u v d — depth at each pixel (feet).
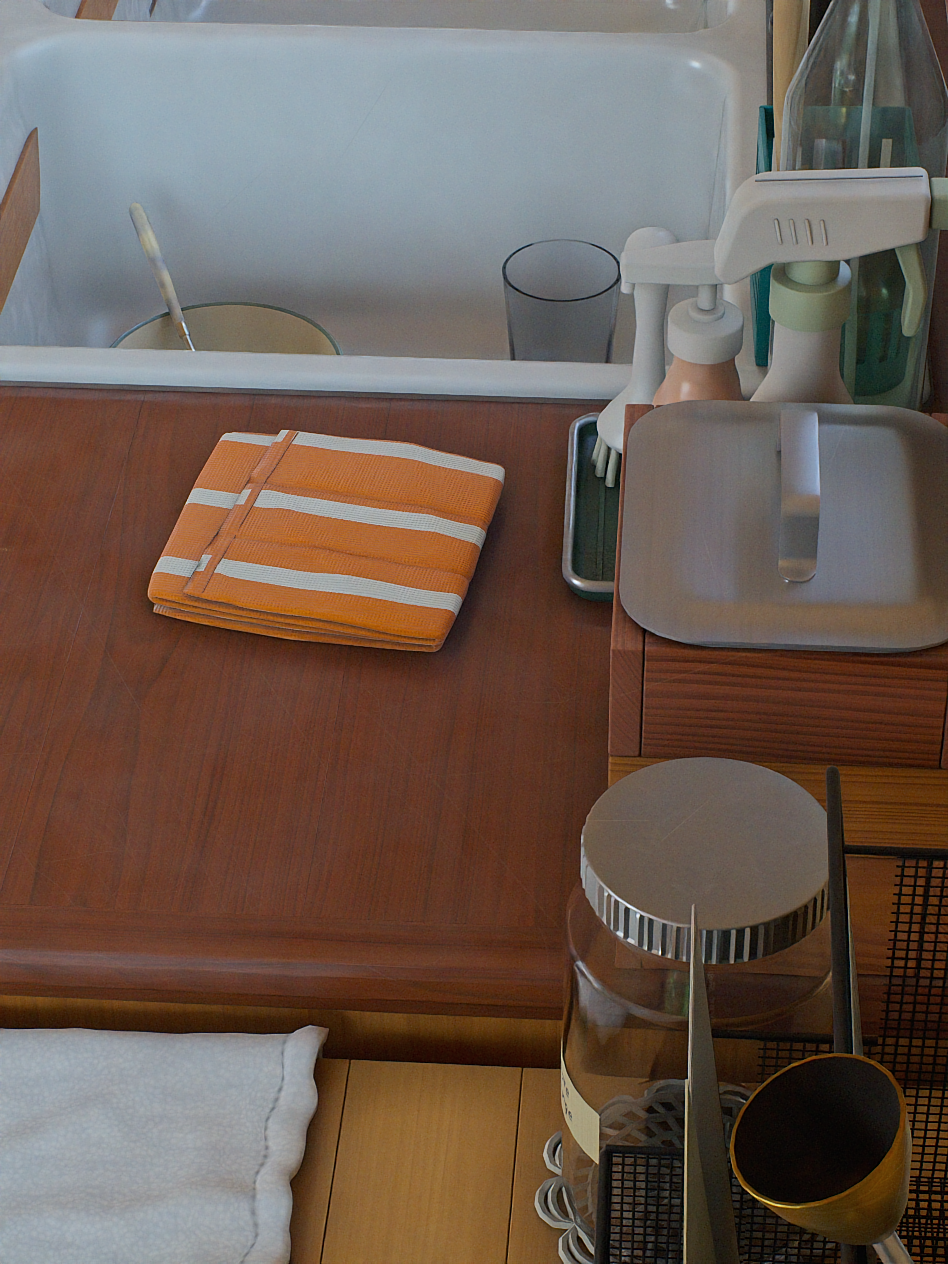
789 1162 1.656
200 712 4.187
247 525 4.444
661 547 3.579
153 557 4.480
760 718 3.504
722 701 3.492
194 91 5.827
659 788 3.337
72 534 4.529
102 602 4.392
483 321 6.049
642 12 7.181
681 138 5.796
